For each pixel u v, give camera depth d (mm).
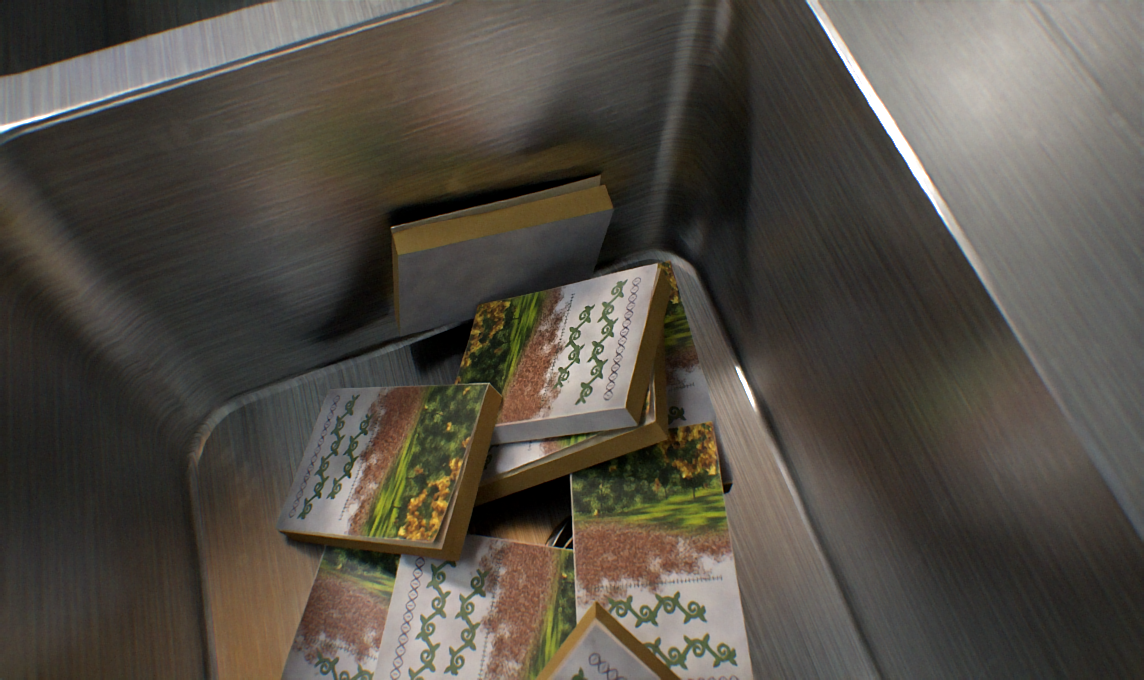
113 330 535
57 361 483
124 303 532
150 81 431
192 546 602
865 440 505
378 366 672
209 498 626
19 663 372
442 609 529
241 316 588
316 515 576
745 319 637
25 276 461
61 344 491
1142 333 354
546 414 529
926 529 463
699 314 687
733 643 481
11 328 444
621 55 532
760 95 528
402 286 587
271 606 589
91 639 436
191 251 524
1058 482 355
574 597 527
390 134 511
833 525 575
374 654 553
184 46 442
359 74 469
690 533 521
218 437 648
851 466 530
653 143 610
